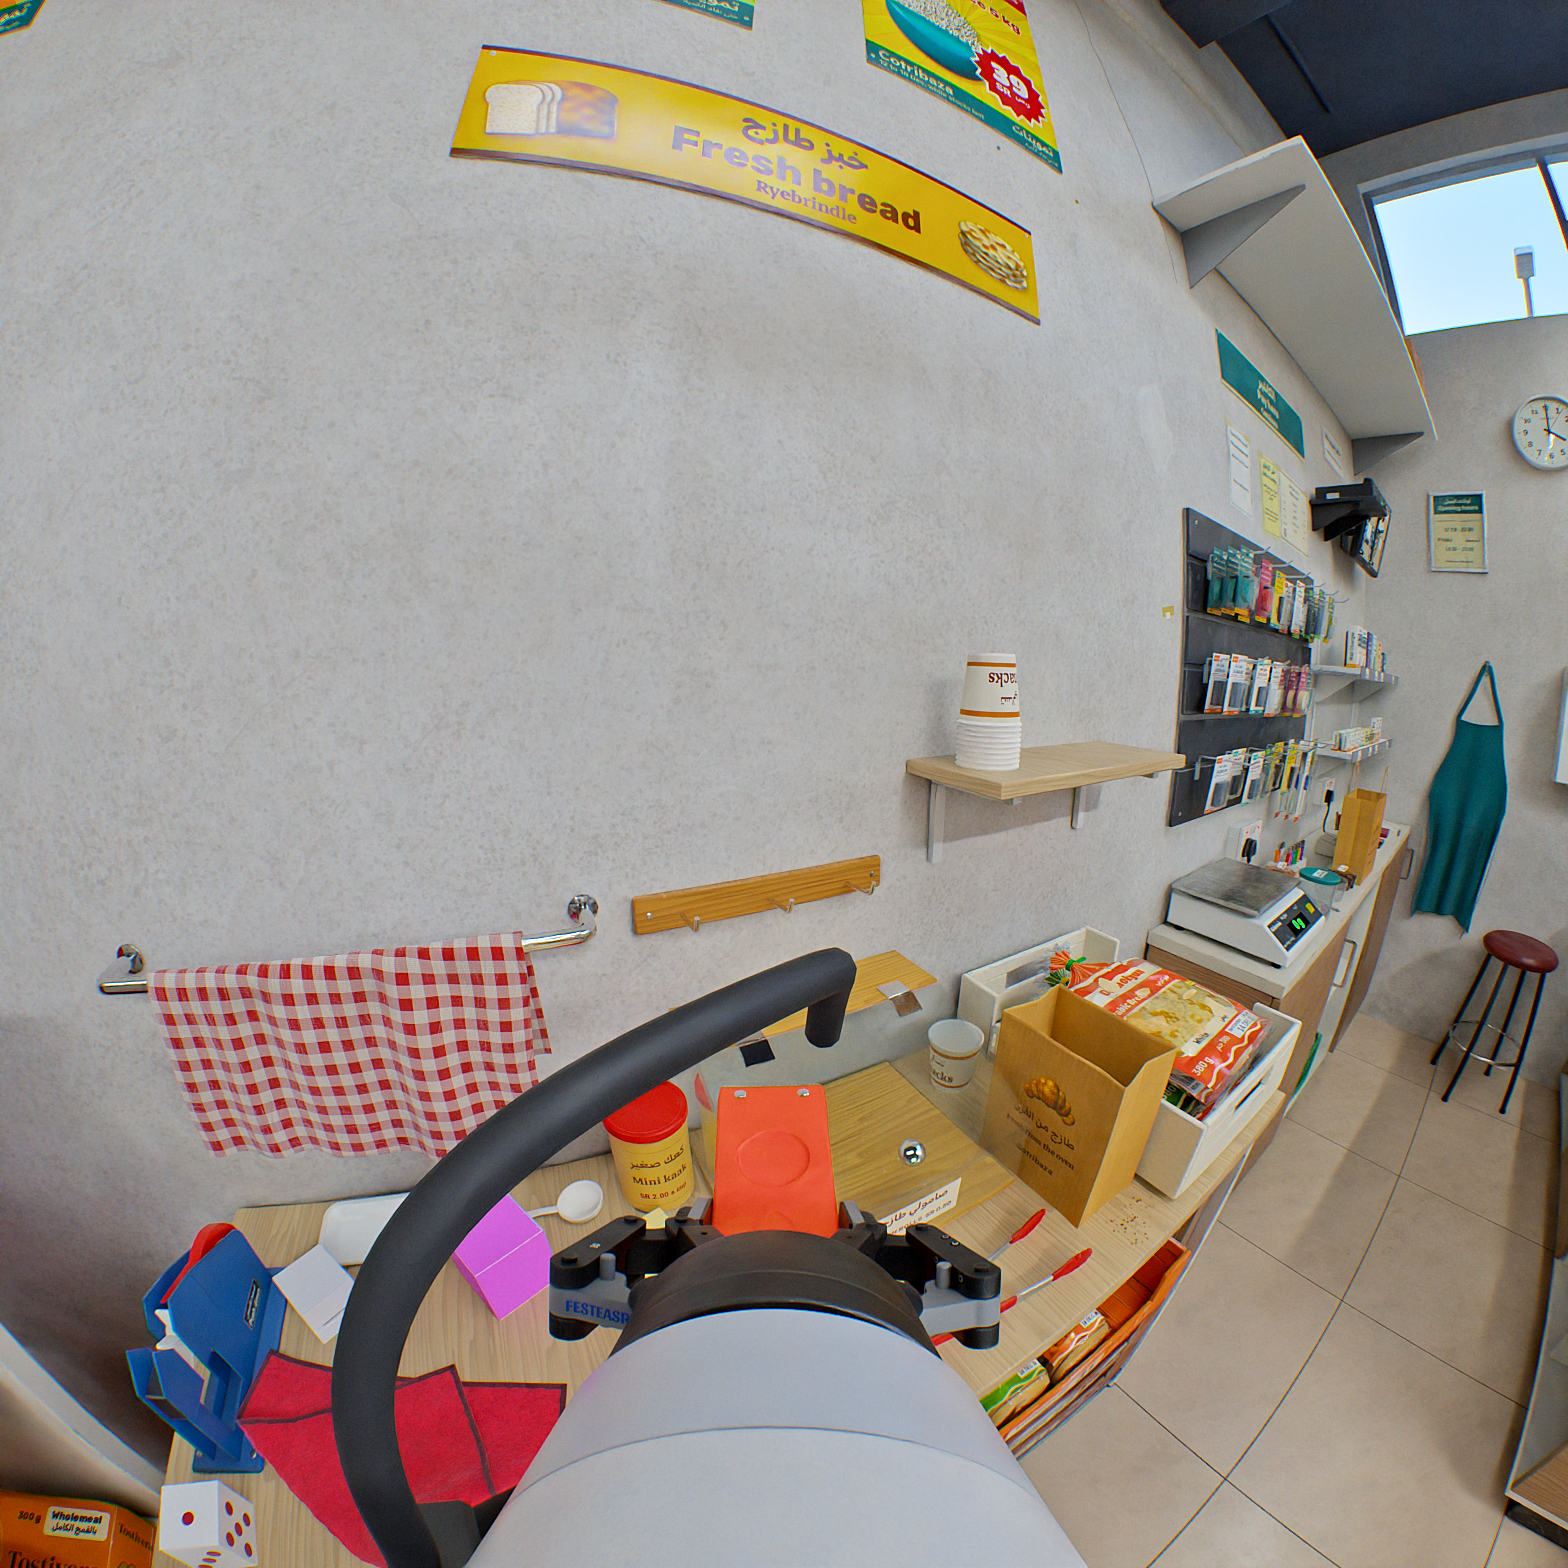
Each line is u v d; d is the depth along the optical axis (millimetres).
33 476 210
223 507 323
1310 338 1086
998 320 662
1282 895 977
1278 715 1300
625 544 505
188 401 282
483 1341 332
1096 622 843
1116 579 855
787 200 493
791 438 561
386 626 417
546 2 300
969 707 630
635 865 563
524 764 496
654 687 543
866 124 512
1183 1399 694
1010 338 677
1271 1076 555
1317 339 1078
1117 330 786
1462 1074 1328
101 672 286
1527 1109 1030
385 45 247
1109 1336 634
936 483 657
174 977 303
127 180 168
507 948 444
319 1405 221
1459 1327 546
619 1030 582
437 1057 417
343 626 398
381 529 399
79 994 288
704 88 413
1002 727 616
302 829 404
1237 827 1223
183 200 212
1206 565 990
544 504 463
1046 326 706
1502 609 1290
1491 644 1351
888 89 511
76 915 287
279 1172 405
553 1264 126
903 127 536
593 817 535
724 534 548
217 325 276
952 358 637
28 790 253
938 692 709
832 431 581
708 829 595
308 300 313
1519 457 1093
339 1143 380
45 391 195
